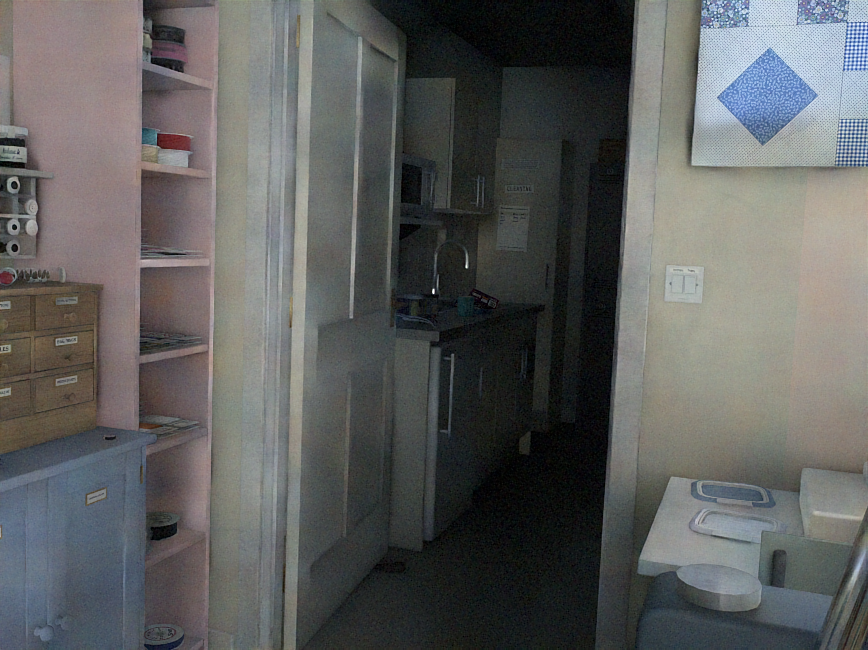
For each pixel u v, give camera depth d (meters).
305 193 2.567
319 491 2.851
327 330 2.789
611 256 5.785
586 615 3.108
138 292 2.204
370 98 3.094
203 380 2.524
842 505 1.642
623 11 4.698
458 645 2.839
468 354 3.949
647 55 2.080
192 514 2.572
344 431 3.051
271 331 2.514
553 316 5.930
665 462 2.153
